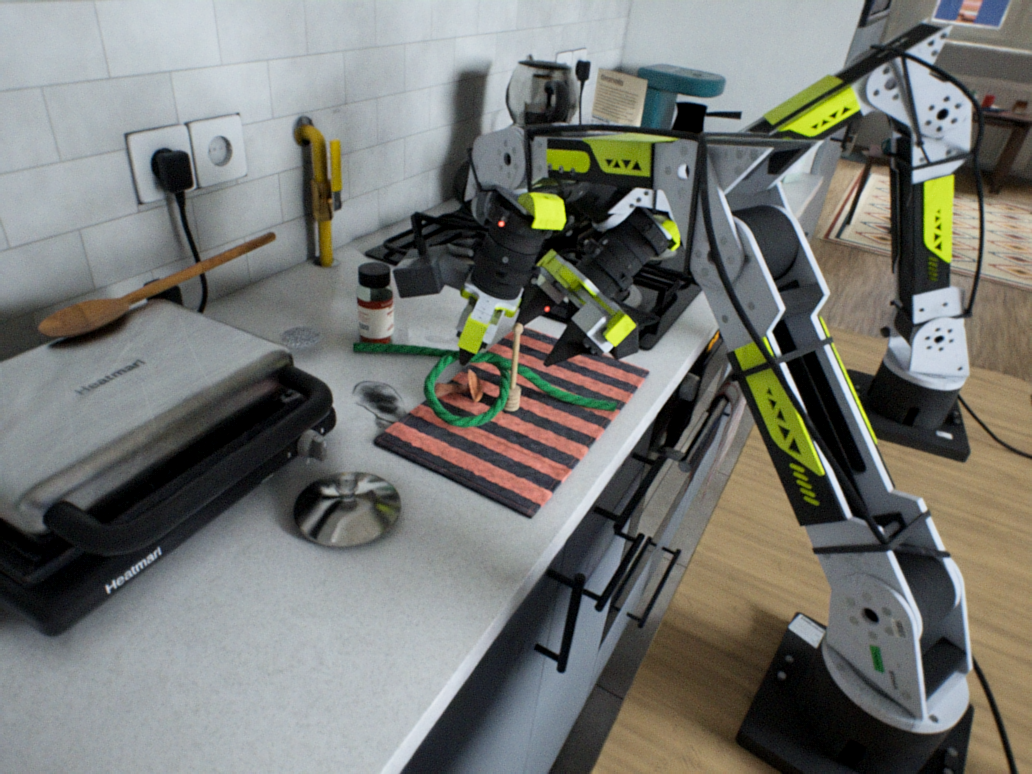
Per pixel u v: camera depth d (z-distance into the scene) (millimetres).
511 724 856
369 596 586
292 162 1029
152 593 569
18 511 489
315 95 1024
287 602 573
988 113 5144
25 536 517
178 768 458
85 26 722
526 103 1208
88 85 744
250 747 473
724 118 1910
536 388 866
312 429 705
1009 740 546
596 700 1514
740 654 589
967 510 775
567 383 882
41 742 464
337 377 854
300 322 958
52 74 710
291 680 516
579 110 1776
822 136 706
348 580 598
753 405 496
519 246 698
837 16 1684
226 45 870
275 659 529
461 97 1348
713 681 565
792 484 487
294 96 991
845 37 1695
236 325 936
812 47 1737
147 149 821
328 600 579
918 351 831
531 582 638
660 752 512
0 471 502
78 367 616
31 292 765
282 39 940
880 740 474
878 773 491
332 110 1064
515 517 680
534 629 792
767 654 591
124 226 833
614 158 538
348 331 950
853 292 3514
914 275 782
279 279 1061
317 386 657
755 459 817
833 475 468
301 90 998
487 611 584
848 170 5559
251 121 941
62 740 466
